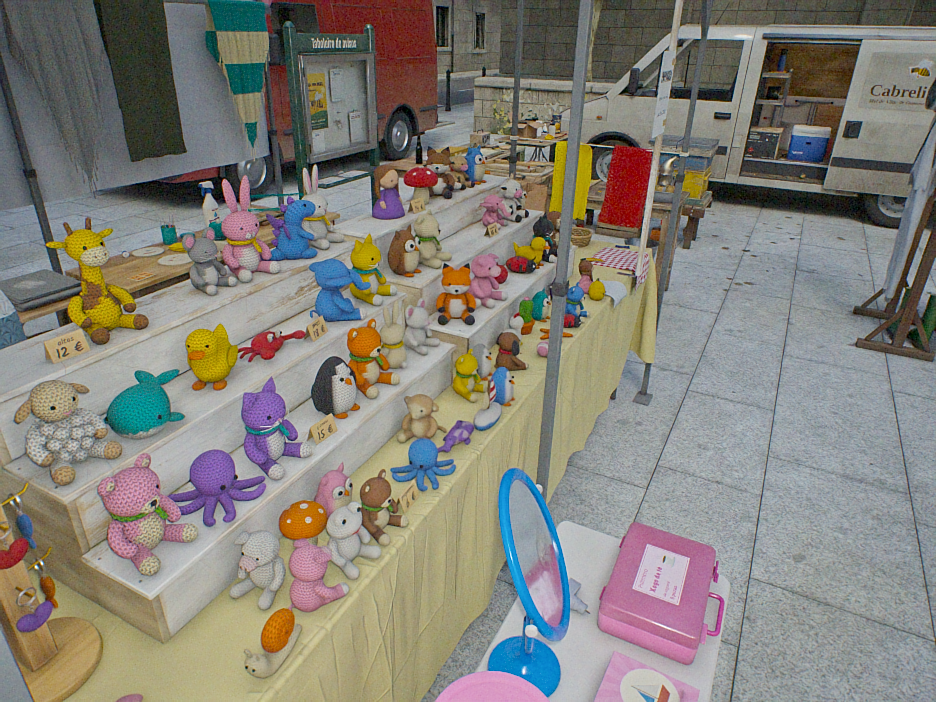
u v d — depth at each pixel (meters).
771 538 2.558
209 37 3.467
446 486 1.493
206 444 1.311
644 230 2.703
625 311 2.897
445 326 1.993
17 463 1.124
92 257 1.219
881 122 6.437
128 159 3.258
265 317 1.627
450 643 1.733
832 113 7.606
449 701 1.003
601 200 4.495
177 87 3.414
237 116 3.810
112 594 1.116
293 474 1.317
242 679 1.041
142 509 1.053
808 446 3.142
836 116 7.602
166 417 1.204
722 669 2.023
